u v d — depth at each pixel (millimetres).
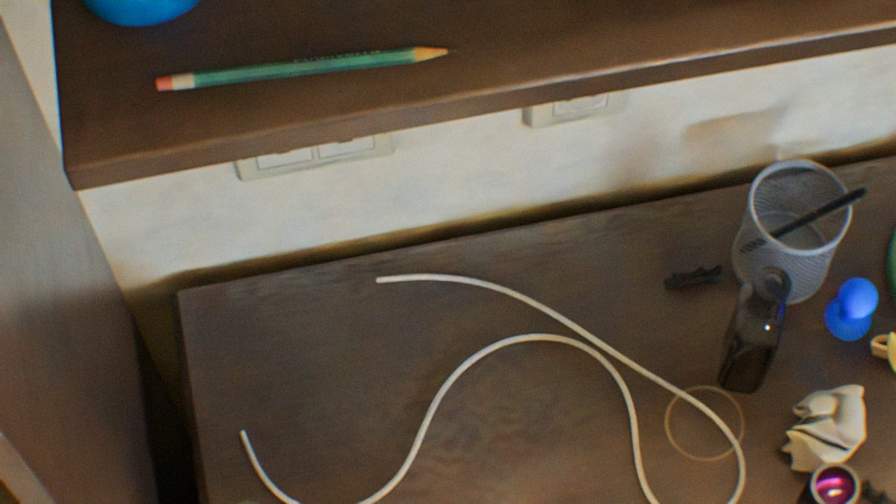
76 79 742
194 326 1287
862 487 1206
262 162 1171
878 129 1344
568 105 1188
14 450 754
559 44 747
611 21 753
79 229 1107
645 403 1253
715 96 1238
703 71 758
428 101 735
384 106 733
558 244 1316
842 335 1272
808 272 1299
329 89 738
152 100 736
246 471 1231
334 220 1292
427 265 1309
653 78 754
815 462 1187
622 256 1311
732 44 747
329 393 1260
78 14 759
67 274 1018
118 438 1104
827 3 758
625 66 742
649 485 1222
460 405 1254
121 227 1230
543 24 753
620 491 1221
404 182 1260
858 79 1259
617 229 1322
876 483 1219
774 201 1298
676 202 1333
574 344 1272
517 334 1281
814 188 1266
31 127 977
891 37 763
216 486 1225
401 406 1254
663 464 1230
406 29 752
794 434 1192
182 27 755
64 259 1017
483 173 1273
